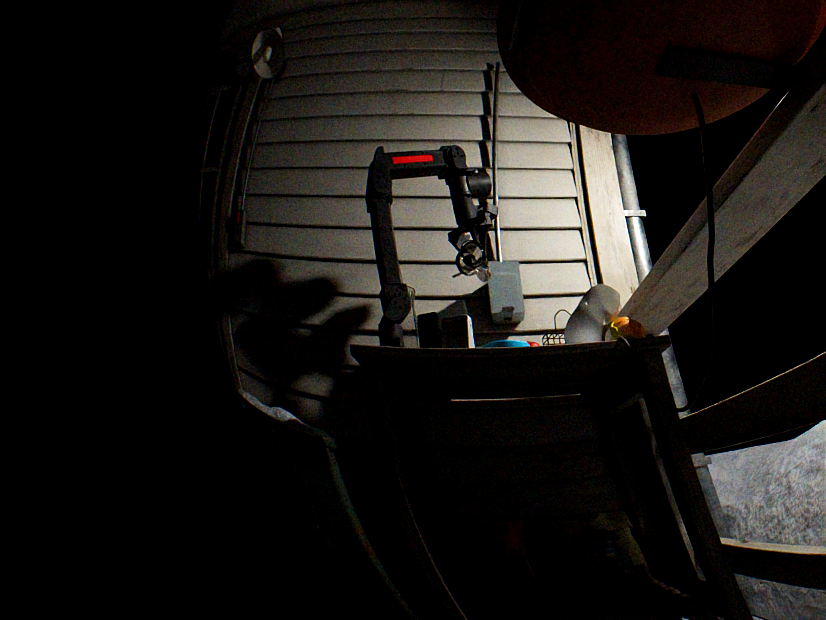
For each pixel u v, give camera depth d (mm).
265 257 786
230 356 390
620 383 1049
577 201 1542
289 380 673
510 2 459
